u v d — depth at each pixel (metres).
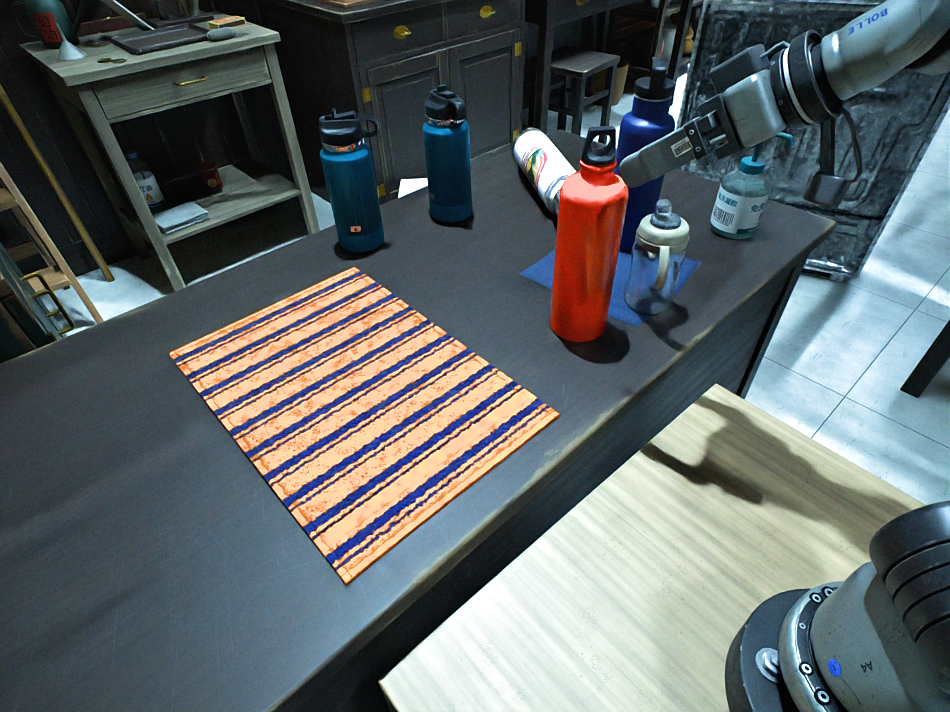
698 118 0.463
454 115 0.831
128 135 2.152
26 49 1.768
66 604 0.485
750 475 0.643
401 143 2.300
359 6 1.951
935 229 2.360
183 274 2.258
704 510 0.611
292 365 0.694
